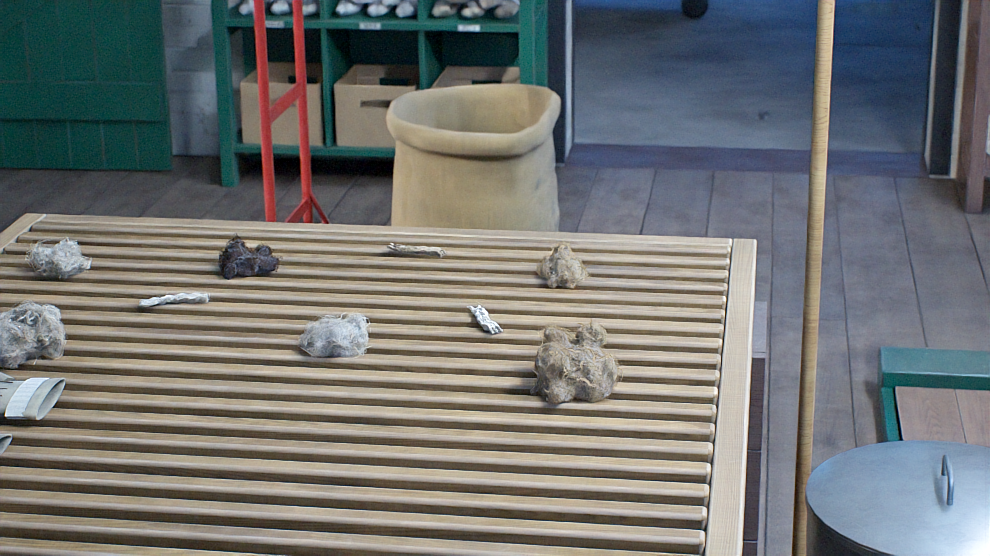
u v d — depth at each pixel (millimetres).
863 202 5682
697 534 1789
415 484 1920
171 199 5803
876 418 4138
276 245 2647
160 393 2165
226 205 5735
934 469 2542
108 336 2325
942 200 5693
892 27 8133
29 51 5995
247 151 5869
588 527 1806
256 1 4266
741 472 1928
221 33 5750
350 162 6178
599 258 2577
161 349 2267
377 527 1826
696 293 2461
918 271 5073
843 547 2401
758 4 8660
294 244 2649
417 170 4329
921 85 7108
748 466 2810
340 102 5798
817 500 2481
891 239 5339
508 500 1864
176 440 2012
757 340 2812
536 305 2398
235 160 5905
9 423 2090
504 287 2465
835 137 6403
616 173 6017
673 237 2670
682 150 6268
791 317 4748
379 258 2585
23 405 2054
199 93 6211
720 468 1937
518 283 2495
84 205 5754
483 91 4682
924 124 6157
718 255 2602
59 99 6021
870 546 2359
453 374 2213
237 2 6084
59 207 5737
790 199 5721
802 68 7402
